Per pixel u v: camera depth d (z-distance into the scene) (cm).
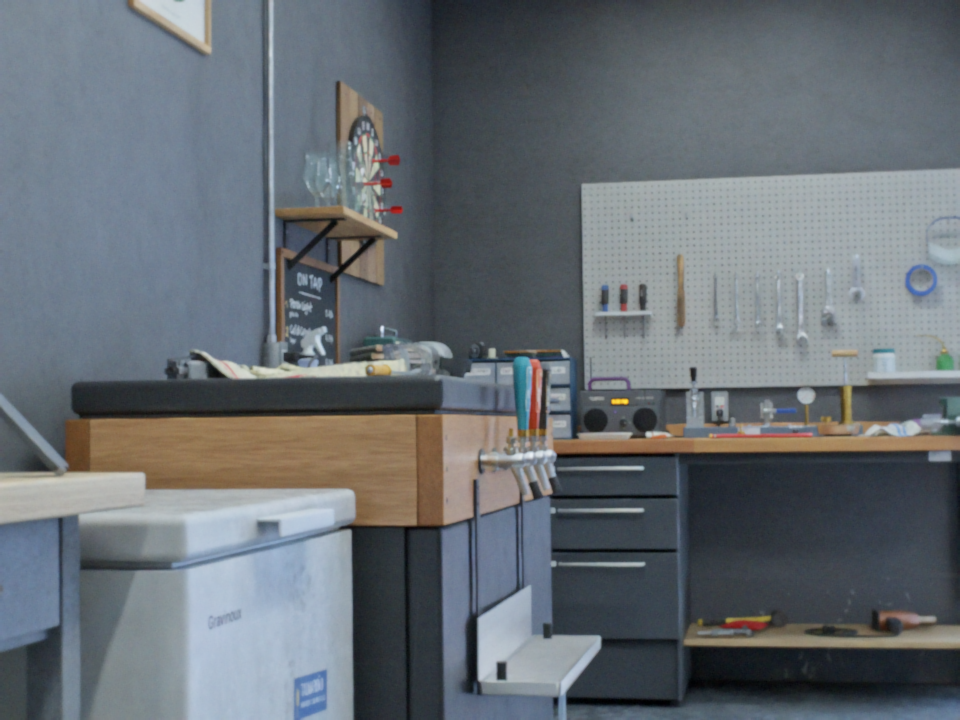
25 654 180.4
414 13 568.1
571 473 519.0
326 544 233.6
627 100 580.1
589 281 577.7
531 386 305.1
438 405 253.3
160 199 330.2
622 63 581.1
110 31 306.5
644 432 552.3
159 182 329.8
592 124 582.3
